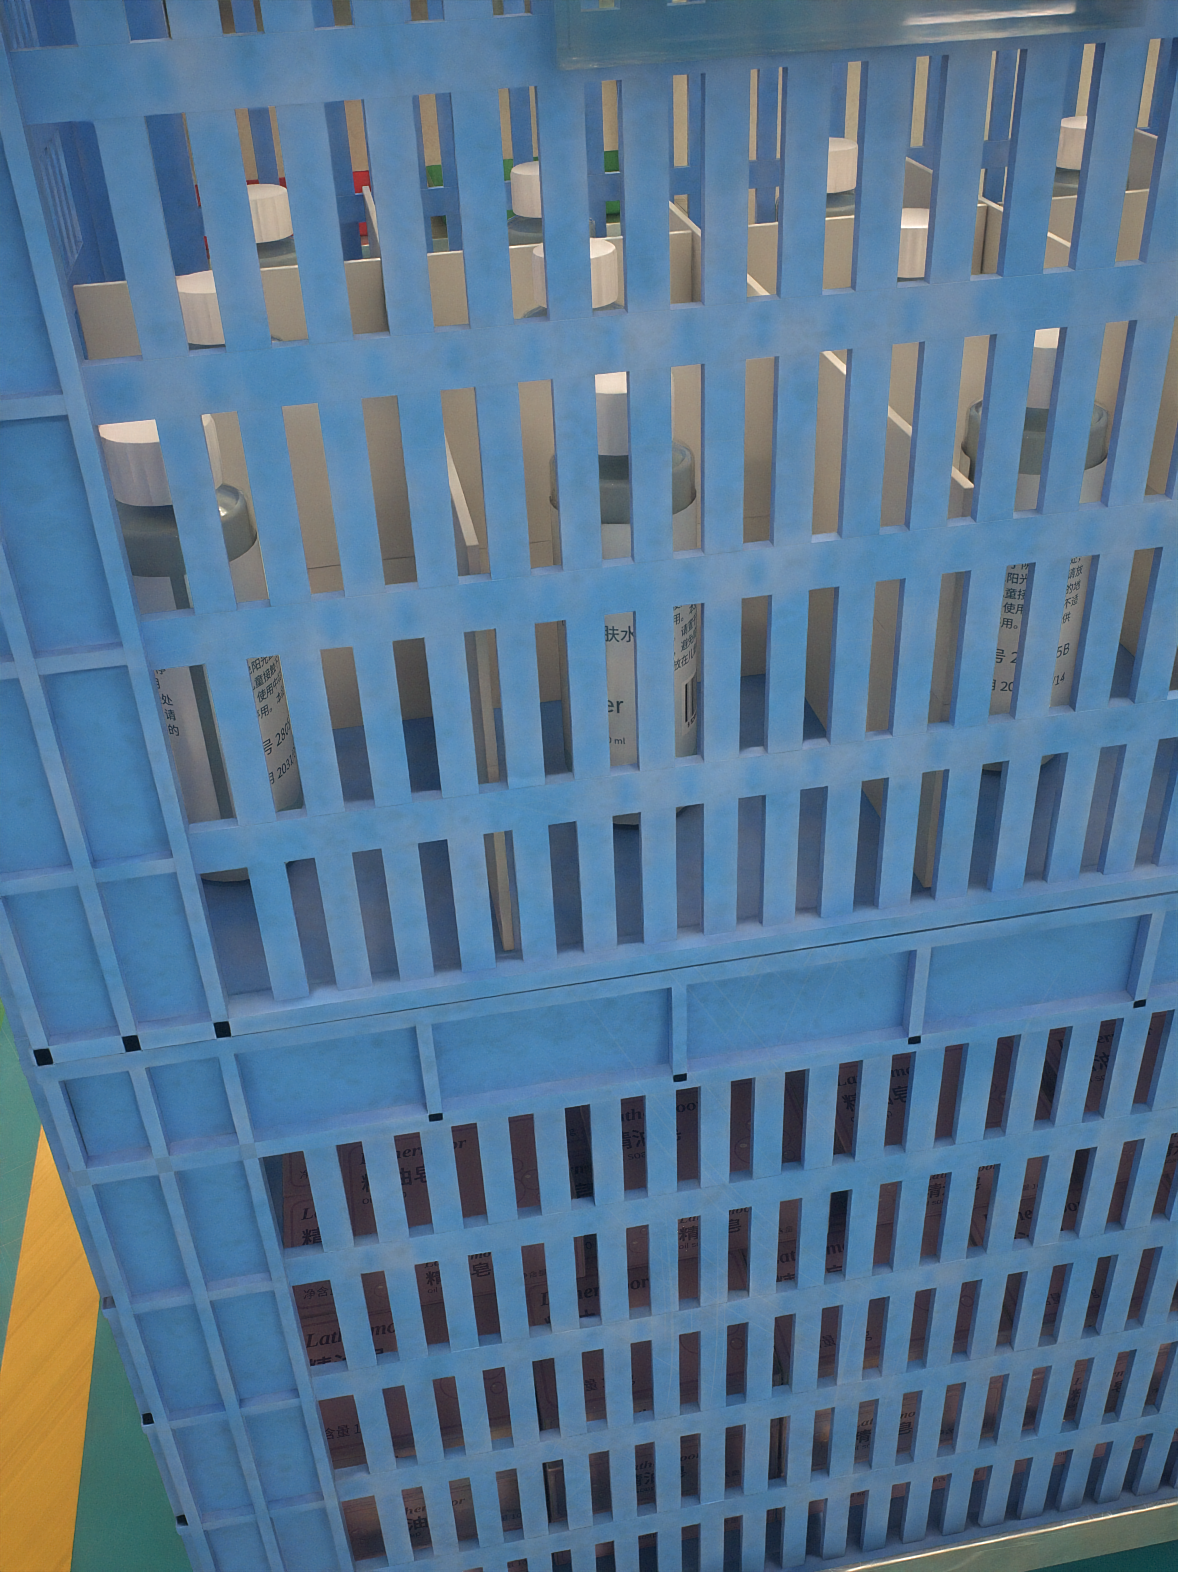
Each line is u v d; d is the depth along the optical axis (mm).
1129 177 714
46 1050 383
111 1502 764
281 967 387
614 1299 484
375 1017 397
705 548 345
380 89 281
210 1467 493
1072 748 396
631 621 414
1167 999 448
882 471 343
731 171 301
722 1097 443
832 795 390
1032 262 322
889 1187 600
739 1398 528
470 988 397
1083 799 406
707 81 291
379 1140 427
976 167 309
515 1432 512
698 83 683
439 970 402
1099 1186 497
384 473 468
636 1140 613
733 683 366
